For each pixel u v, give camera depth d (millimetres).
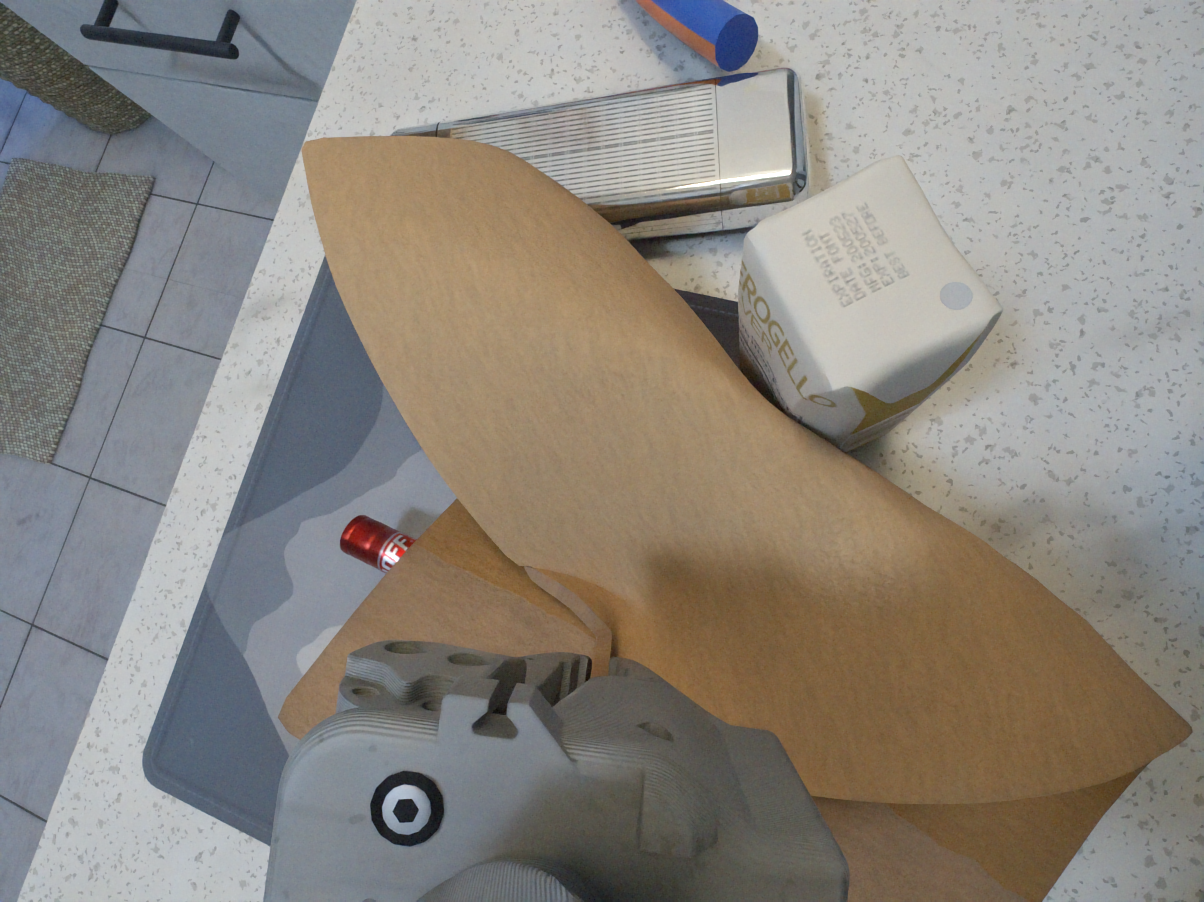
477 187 174
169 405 1385
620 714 80
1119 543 193
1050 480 200
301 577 247
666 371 142
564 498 163
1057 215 213
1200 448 193
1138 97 214
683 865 69
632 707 83
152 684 254
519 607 181
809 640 148
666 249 240
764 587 150
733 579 154
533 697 72
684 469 147
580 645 176
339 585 243
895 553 137
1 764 1320
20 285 1528
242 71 581
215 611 252
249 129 699
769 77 216
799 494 141
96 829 249
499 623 178
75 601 1350
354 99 283
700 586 161
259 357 270
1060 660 140
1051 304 209
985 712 136
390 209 160
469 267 152
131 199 1495
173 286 1438
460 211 163
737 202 213
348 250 155
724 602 158
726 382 142
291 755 71
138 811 246
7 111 1649
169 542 264
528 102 264
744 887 69
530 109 234
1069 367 205
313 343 264
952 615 137
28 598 1377
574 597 167
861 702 144
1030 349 208
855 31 239
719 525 149
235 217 1435
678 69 252
